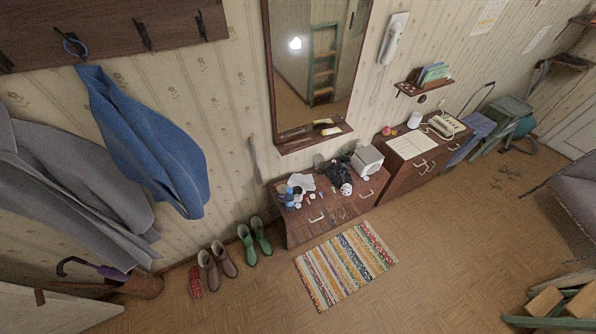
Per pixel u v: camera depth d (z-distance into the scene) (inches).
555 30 72.56
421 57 51.06
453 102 76.09
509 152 103.65
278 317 60.53
